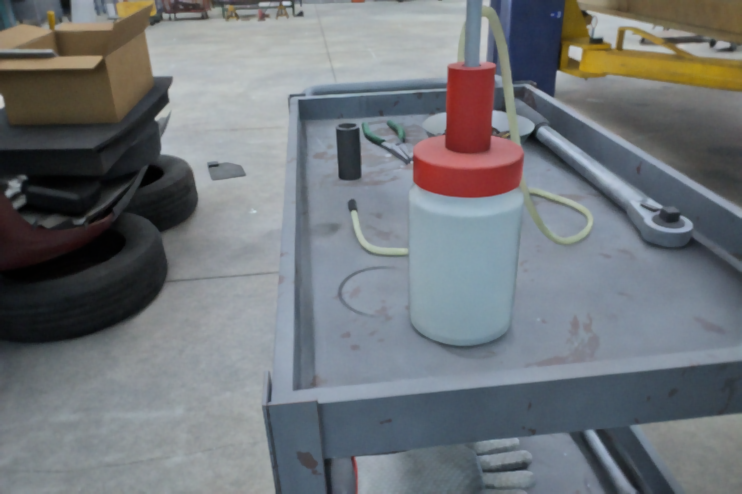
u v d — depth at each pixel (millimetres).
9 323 1684
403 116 983
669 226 535
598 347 410
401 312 457
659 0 2385
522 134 793
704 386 341
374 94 967
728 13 2011
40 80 1751
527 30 2427
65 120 1817
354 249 555
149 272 1877
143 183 2849
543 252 538
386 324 443
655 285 481
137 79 2049
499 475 689
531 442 757
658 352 403
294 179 619
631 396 338
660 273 498
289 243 484
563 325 435
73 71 1748
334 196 675
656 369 330
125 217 2094
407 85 1038
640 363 334
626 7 2672
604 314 446
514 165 363
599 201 639
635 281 488
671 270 502
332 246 562
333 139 877
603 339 418
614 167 711
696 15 2186
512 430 340
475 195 360
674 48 2185
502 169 357
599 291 476
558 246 548
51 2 9913
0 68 1629
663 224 538
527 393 328
